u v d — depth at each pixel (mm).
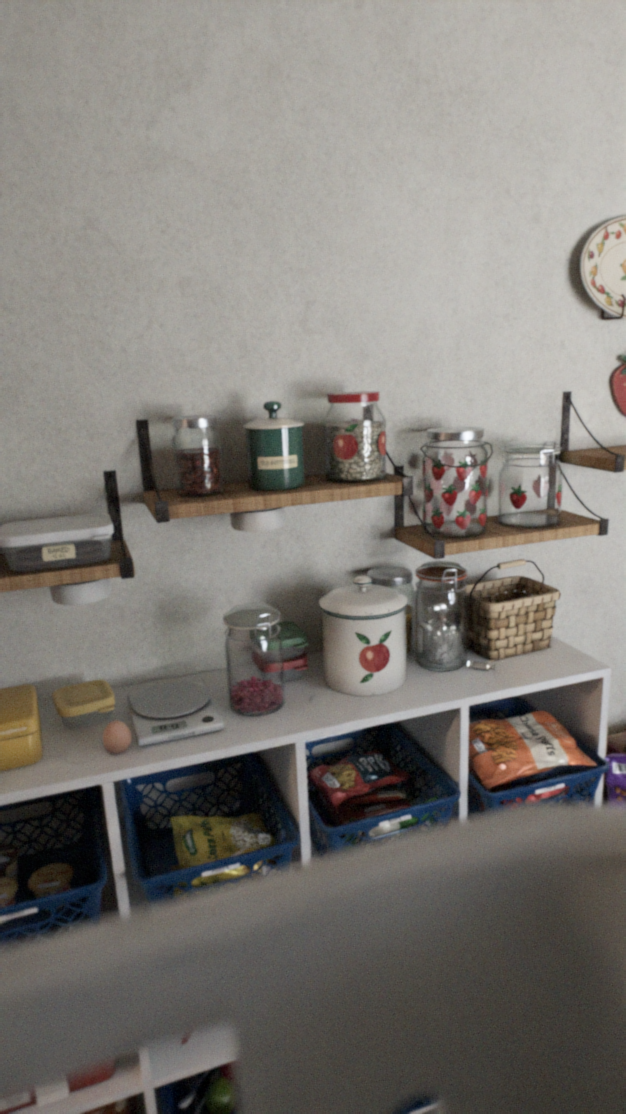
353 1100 183
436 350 1417
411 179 1320
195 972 164
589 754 1394
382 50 1250
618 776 1489
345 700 1274
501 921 192
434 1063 190
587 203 1447
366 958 179
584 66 1376
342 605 1264
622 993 198
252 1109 173
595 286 1456
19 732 1087
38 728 1120
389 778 1411
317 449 1386
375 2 1228
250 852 1148
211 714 1208
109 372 1231
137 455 1279
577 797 1353
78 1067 157
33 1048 153
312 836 1338
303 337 1325
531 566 1616
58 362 1202
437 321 1403
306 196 1267
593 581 1684
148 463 1285
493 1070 197
